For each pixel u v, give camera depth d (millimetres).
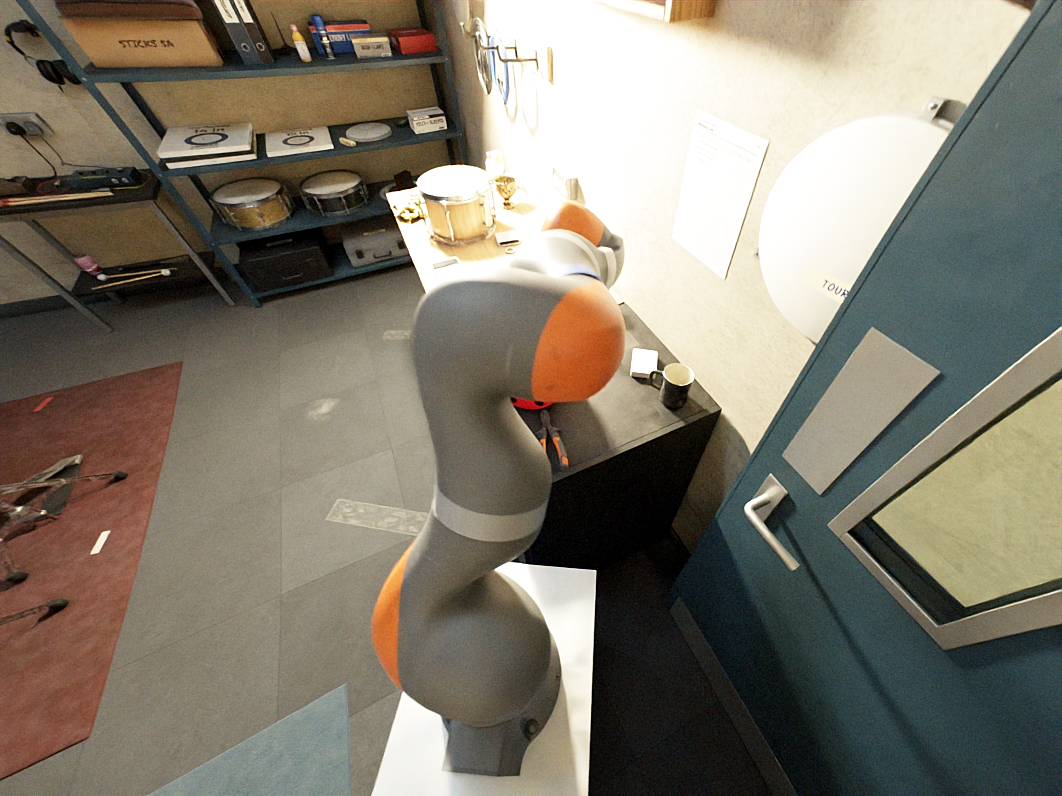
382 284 3025
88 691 1477
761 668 1071
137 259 2813
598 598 1629
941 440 492
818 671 858
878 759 789
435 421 440
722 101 827
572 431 1073
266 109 2579
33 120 2261
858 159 618
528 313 392
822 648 821
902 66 561
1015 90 363
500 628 510
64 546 1797
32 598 1673
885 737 752
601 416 1104
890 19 560
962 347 446
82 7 1854
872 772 817
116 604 1645
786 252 777
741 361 1019
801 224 731
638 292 1368
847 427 602
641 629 1557
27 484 1774
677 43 885
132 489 1958
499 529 451
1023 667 508
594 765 1317
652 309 1322
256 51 2162
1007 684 531
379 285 3017
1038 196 368
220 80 2431
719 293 1013
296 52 2376
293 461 2050
